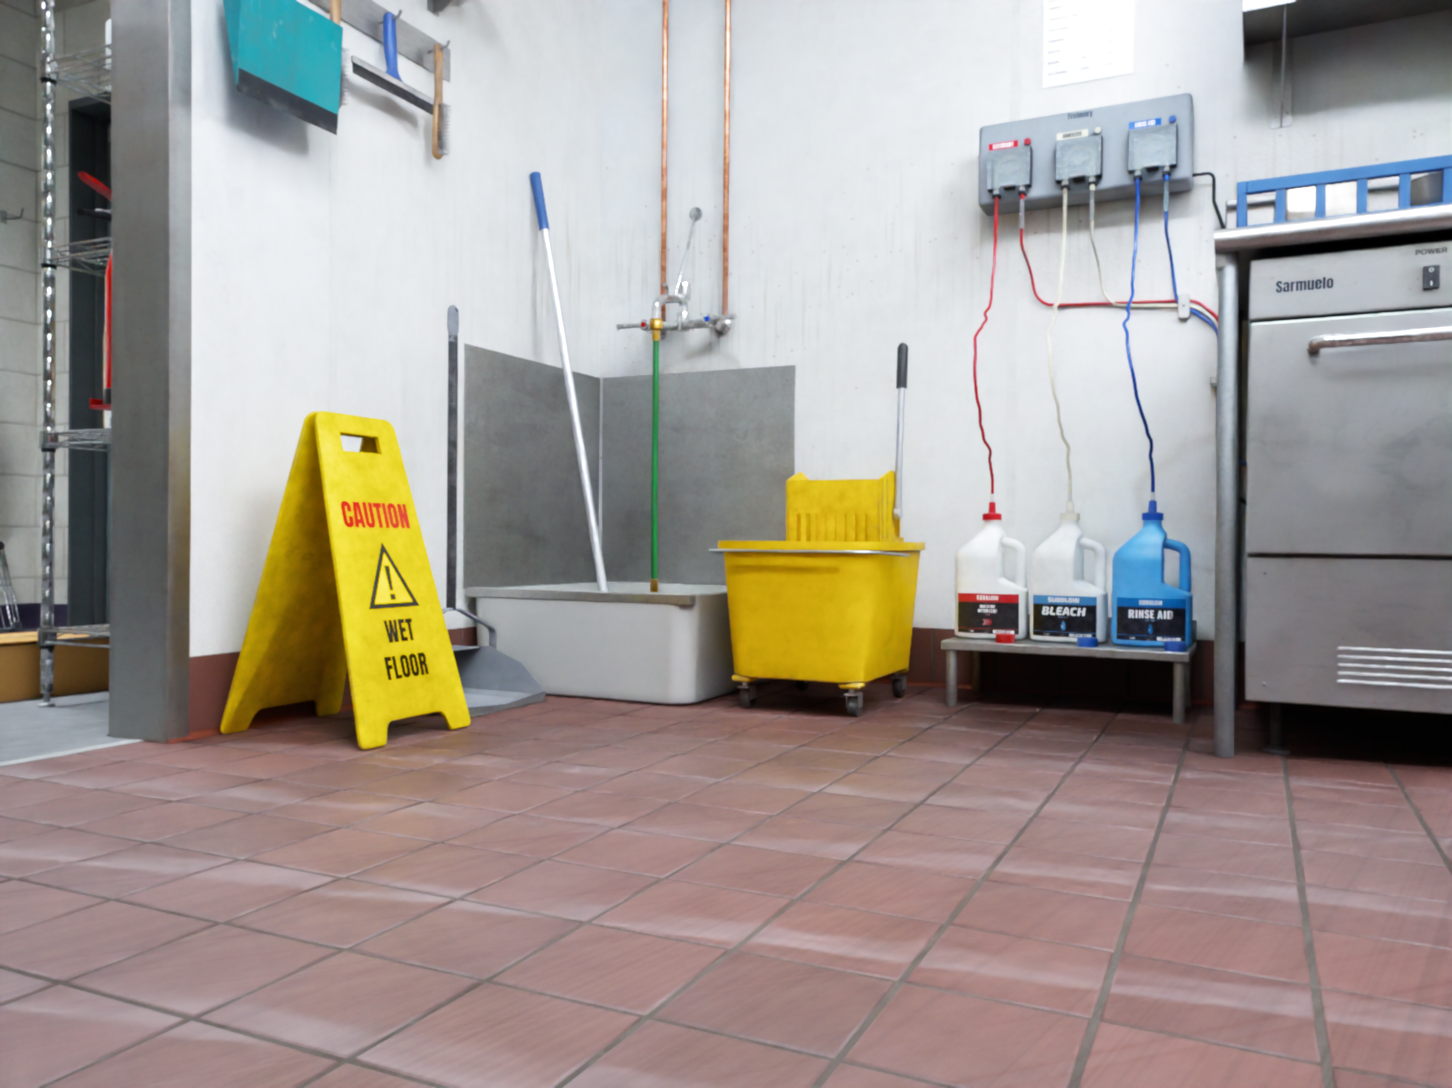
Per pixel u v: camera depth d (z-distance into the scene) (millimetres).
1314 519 1892
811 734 2134
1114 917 1109
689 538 3160
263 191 2183
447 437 2480
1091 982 944
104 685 2683
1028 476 2750
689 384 3161
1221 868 1281
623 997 903
